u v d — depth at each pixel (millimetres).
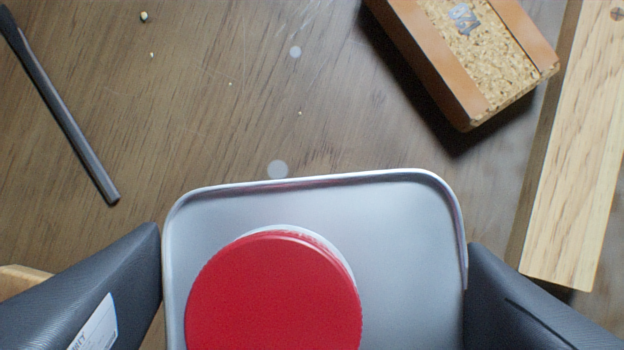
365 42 296
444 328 96
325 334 77
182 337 96
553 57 265
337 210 98
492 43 266
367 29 297
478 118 263
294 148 291
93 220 287
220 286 78
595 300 284
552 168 268
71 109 293
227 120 292
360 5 298
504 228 287
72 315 64
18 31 291
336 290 78
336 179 97
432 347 96
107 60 295
